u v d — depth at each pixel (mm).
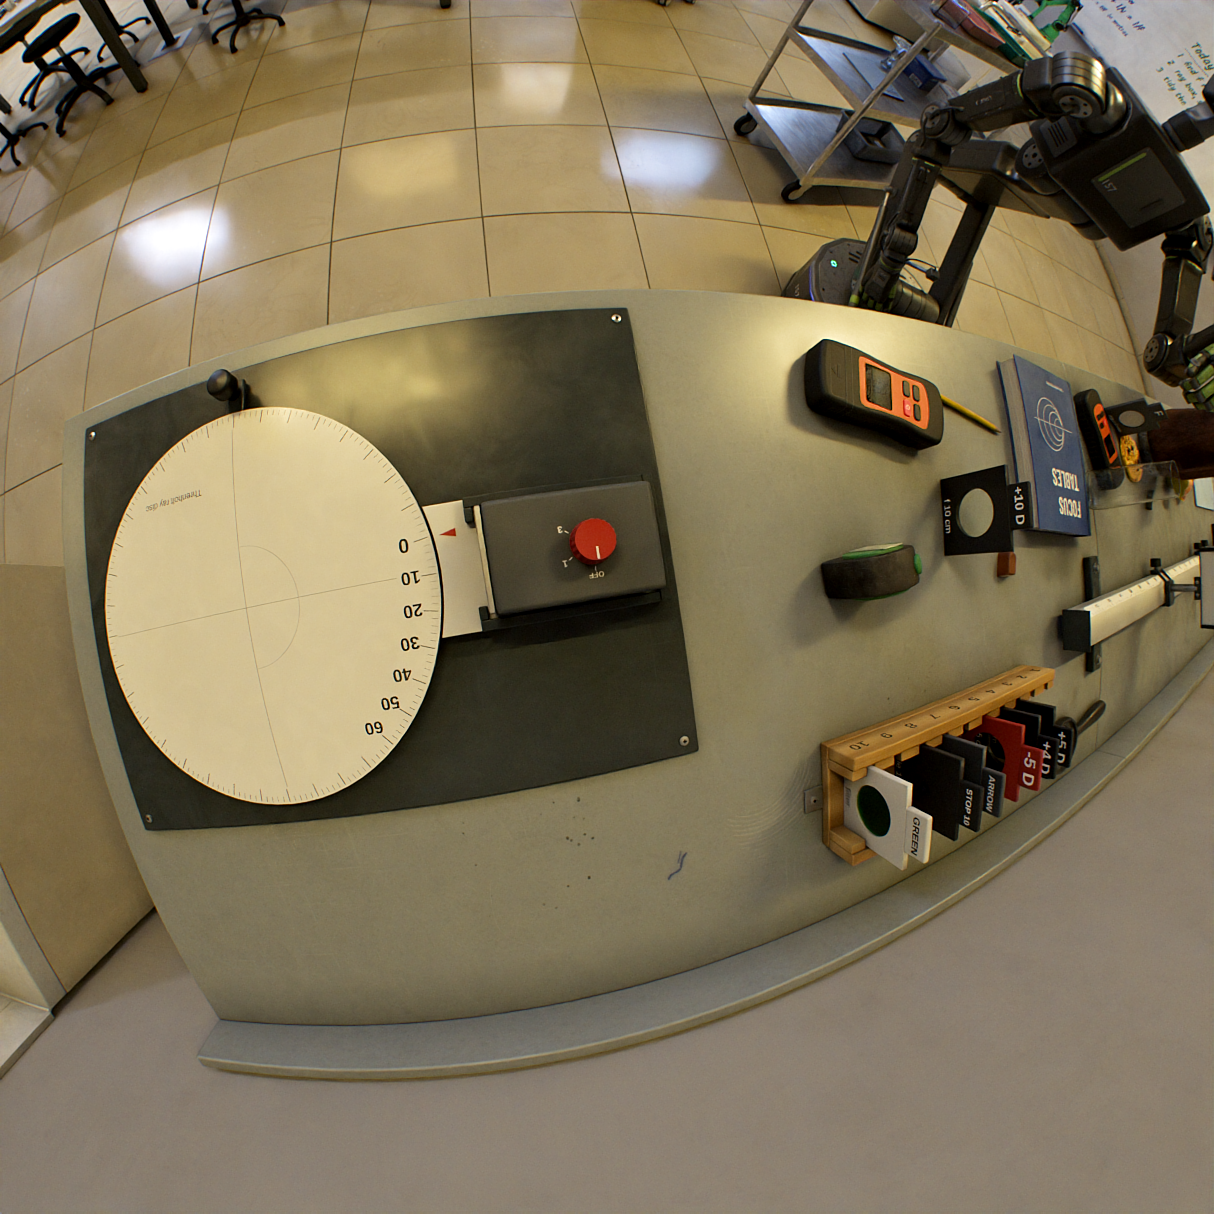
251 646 292
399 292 1073
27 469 826
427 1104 263
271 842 312
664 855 376
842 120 1092
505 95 1070
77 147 657
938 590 422
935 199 1438
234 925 304
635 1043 318
